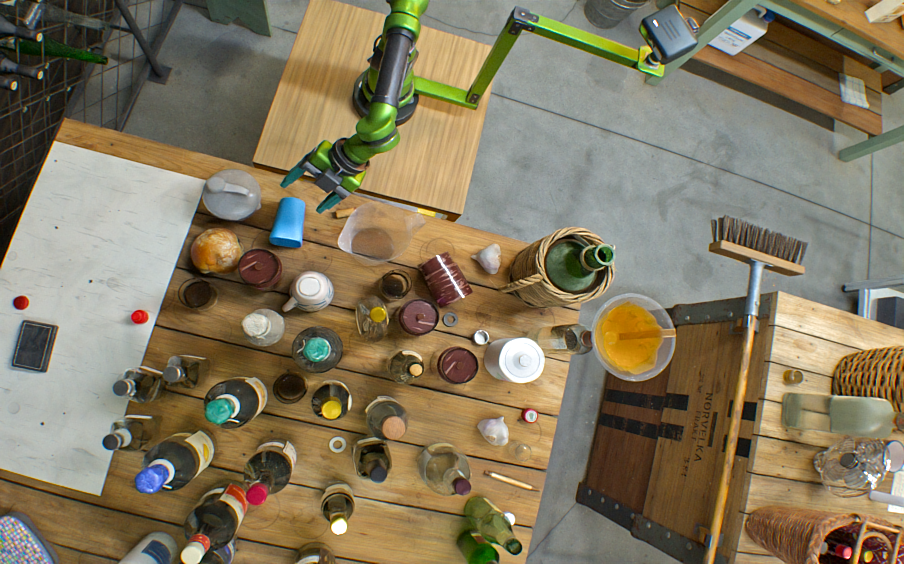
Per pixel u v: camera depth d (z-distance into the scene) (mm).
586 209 2239
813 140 2576
